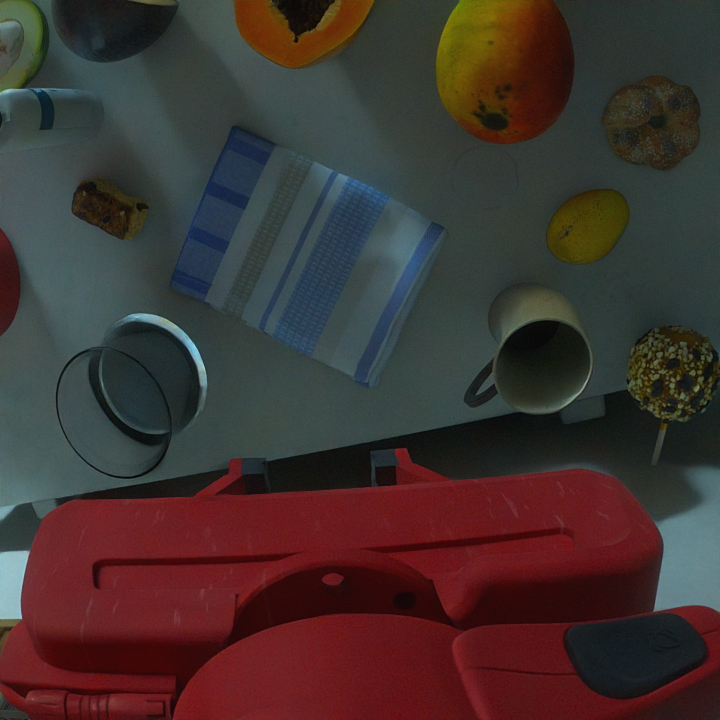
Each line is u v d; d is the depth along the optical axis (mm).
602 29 598
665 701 124
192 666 151
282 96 590
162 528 190
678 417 647
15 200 582
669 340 632
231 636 161
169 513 199
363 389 687
